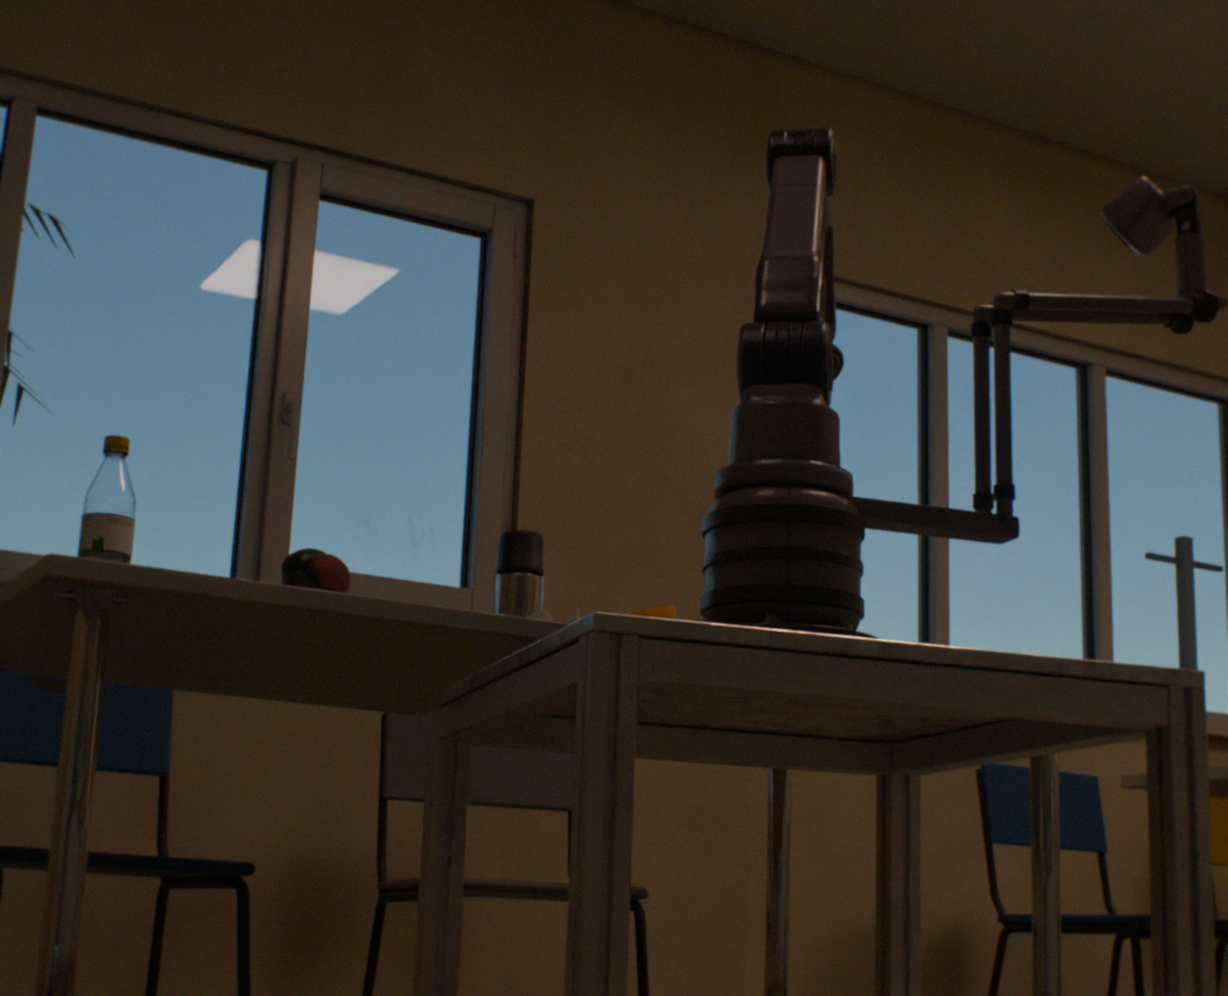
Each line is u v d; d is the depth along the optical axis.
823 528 1.818
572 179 4.434
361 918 3.815
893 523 1.881
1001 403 1.940
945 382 4.933
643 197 4.528
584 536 4.258
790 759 2.117
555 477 4.250
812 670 1.546
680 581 4.364
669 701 1.893
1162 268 5.411
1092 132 5.229
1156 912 1.631
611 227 4.463
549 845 4.061
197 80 3.998
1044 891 2.541
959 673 1.589
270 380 3.974
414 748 3.616
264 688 2.687
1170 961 1.603
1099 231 5.308
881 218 4.900
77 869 1.902
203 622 2.140
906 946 2.116
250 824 3.738
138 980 3.567
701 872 4.238
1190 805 1.640
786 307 1.940
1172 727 1.643
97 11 3.913
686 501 4.416
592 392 4.345
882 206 4.910
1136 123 5.160
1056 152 5.283
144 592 1.966
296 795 3.798
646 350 4.444
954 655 1.589
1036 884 2.550
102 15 3.917
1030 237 5.163
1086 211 5.297
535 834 4.049
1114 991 4.270
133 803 3.629
